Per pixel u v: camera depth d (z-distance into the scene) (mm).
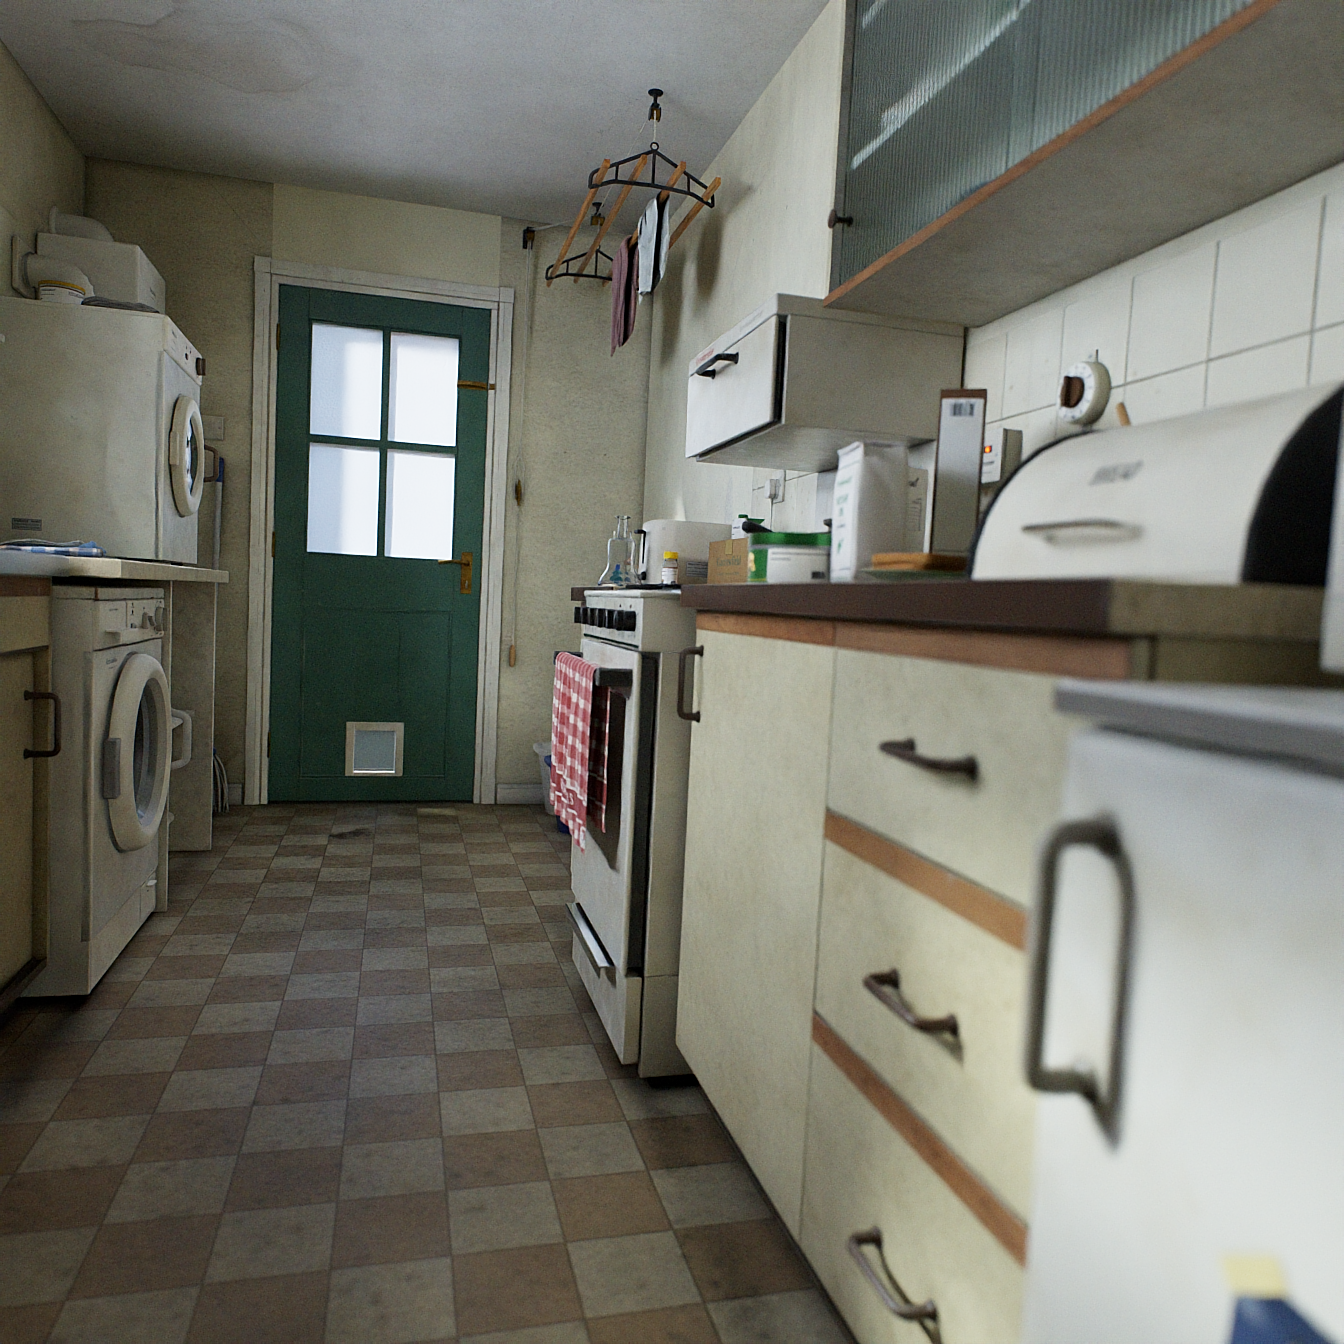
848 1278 1109
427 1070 1865
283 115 3318
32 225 3217
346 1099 1744
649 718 1782
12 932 1897
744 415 1907
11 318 2623
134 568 2118
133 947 2410
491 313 4125
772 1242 1409
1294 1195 469
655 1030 1816
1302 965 468
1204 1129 521
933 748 967
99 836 2105
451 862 3312
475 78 3018
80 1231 1359
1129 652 709
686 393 3740
